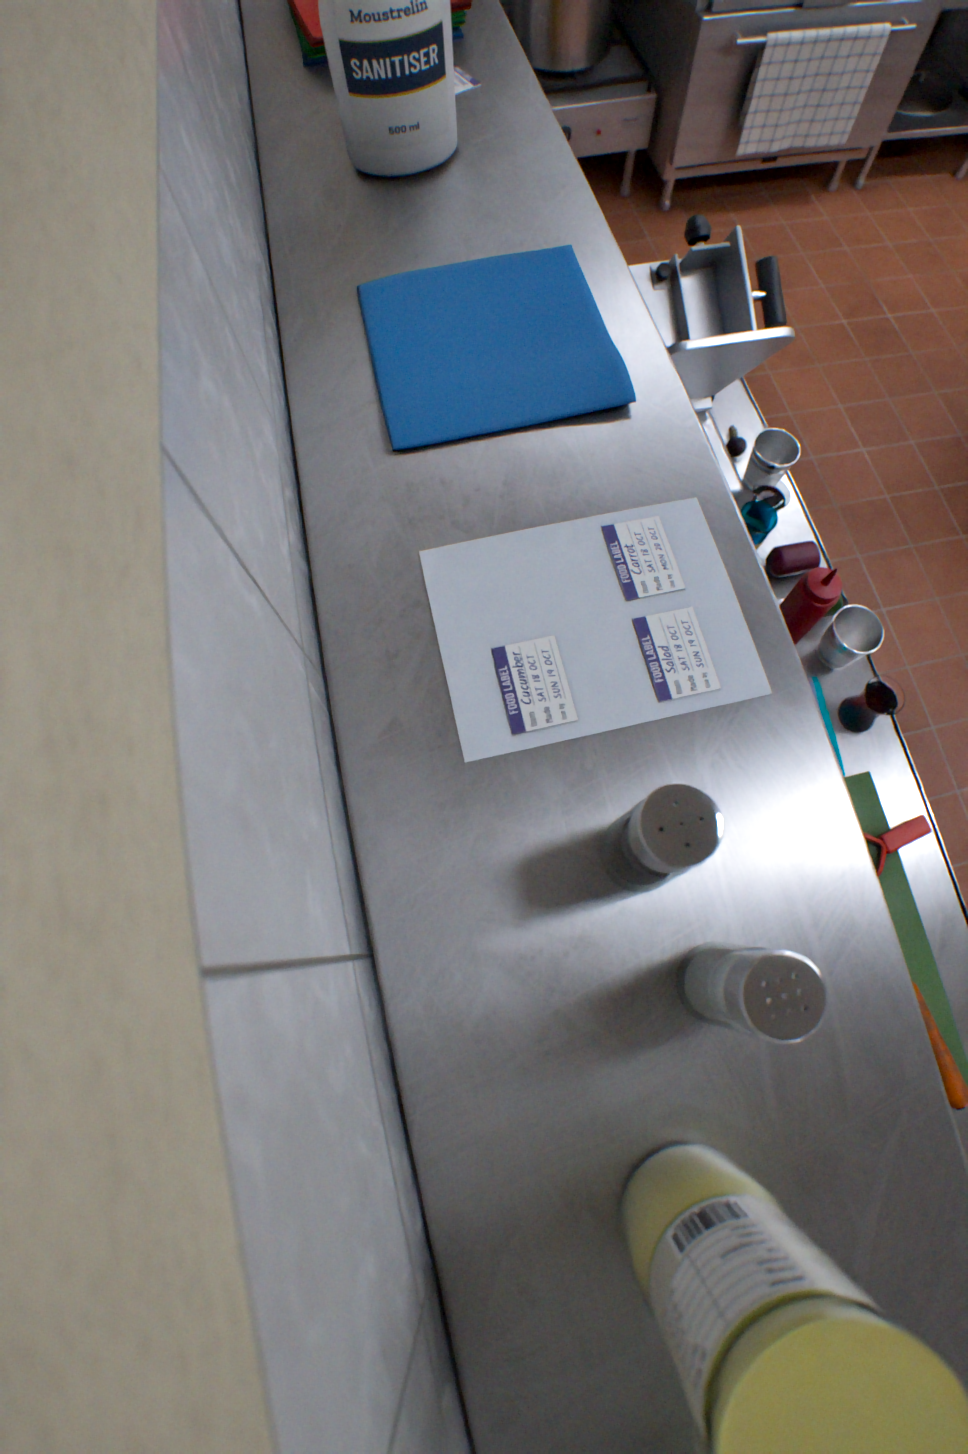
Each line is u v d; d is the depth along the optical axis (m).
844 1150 0.284
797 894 0.318
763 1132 0.288
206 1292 0.108
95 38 0.178
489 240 0.455
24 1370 0.067
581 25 1.975
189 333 0.229
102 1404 0.077
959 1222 0.272
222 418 0.256
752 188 2.525
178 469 0.194
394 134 0.446
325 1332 0.152
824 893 0.317
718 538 0.375
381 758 0.346
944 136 2.617
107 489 0.144
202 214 0.281
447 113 0.449
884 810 0.886
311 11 0.524
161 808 0.141
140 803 0.132
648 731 0.344
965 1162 0.279
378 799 0.340
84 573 0.127
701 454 0.393
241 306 0.333
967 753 1.812
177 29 0.294
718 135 2.159
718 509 0.381
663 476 0.389
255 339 0.356
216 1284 0.112
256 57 0.547
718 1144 0.287
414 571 0.376
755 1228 0.198
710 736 0.342
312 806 0.278
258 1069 0.158
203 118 0.320
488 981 0.313
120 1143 0.097
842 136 2.162
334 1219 0.180
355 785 0.342
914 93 2.344
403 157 0.463
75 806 0.109
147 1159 0.103
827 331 2.278
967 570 1.978
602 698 0.349
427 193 0.474
